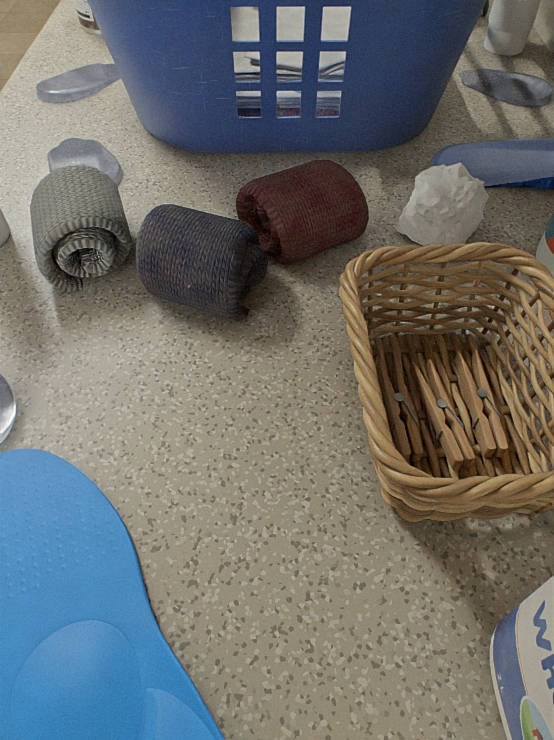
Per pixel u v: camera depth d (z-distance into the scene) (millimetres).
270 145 518
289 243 406
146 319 397
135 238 452
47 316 399
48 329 391
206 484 319
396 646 268
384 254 339
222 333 390
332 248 445
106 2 423
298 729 247
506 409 345
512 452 327
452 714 251
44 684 251
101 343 384
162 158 523
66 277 413
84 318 398
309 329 392
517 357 343
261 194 401
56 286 403
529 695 215
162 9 412
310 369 370
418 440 317
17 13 2991
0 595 277
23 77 619
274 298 411
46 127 555
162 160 520
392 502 297
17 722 244
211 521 306
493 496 244
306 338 387
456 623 274
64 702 246
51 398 355
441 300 363
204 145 518
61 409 350
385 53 443
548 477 248
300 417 347
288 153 529
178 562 292
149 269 378
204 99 476
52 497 309
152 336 388
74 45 670
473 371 359
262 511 309
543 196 489
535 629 211
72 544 293
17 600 275
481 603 280
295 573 289
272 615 276
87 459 329
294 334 389
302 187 404
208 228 373
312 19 419
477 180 436
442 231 418
